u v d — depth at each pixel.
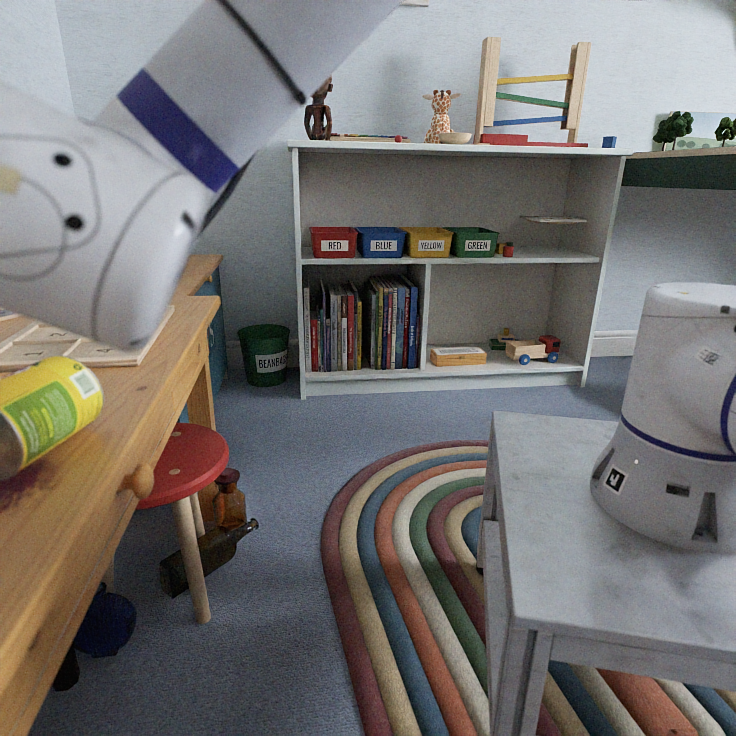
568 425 0.884
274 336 2.007
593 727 0.746
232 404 1.768
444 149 1.573
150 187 0.229
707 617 0.503
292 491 1.291
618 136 1.990
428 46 1.785
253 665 0.836
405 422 1.662
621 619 0.498
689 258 2.217
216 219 1.881
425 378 1.888
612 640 0.489
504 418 0.905
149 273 0.225
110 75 1.680
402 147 1.553
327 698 0.786
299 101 0.352
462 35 1.789
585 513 0.653
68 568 0.352
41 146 0.211
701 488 0.583
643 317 0.614
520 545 0.594
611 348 2.301
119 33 1.645
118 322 0.234
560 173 1.989
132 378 0.635
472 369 1.885
